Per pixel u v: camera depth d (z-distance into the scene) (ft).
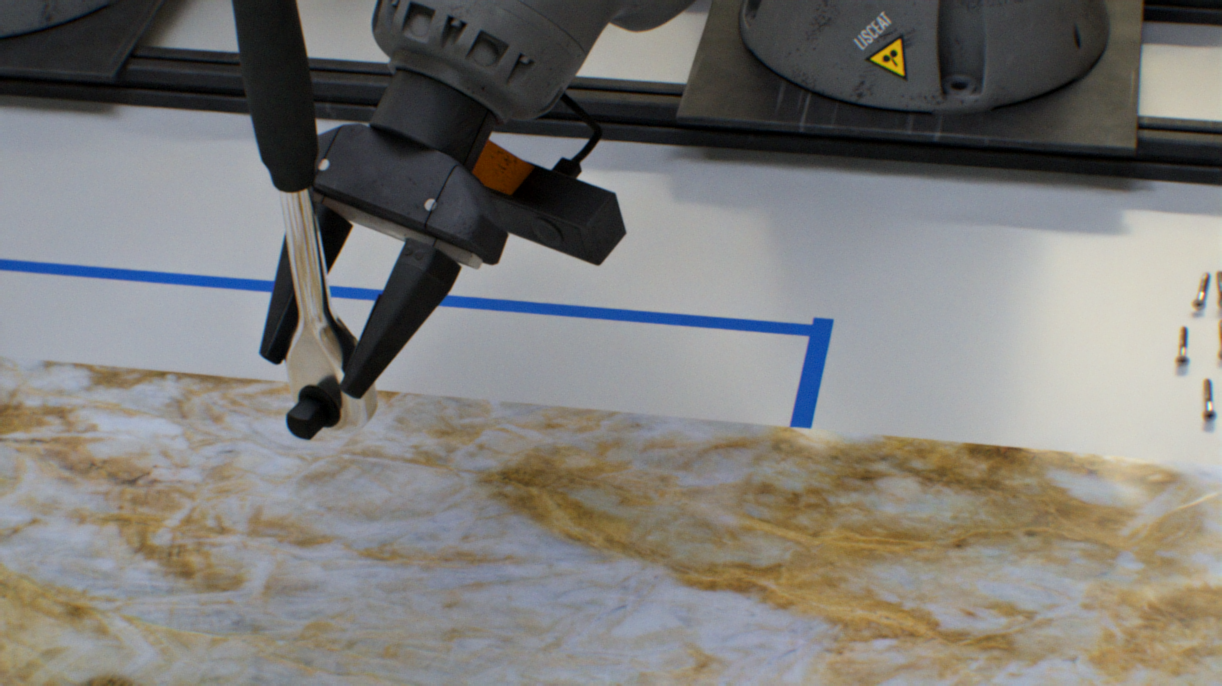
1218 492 4.817
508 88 4.204
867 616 4.566
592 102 5.810
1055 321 5.268
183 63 5.973
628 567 4.684
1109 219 5.561
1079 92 5.745
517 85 4.202
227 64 5.990
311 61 5.968
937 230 5.541
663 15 4.388
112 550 4.753
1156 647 4.487
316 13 6.361
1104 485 4.840
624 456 4.940
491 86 4.211
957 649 4.494
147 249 5.548
